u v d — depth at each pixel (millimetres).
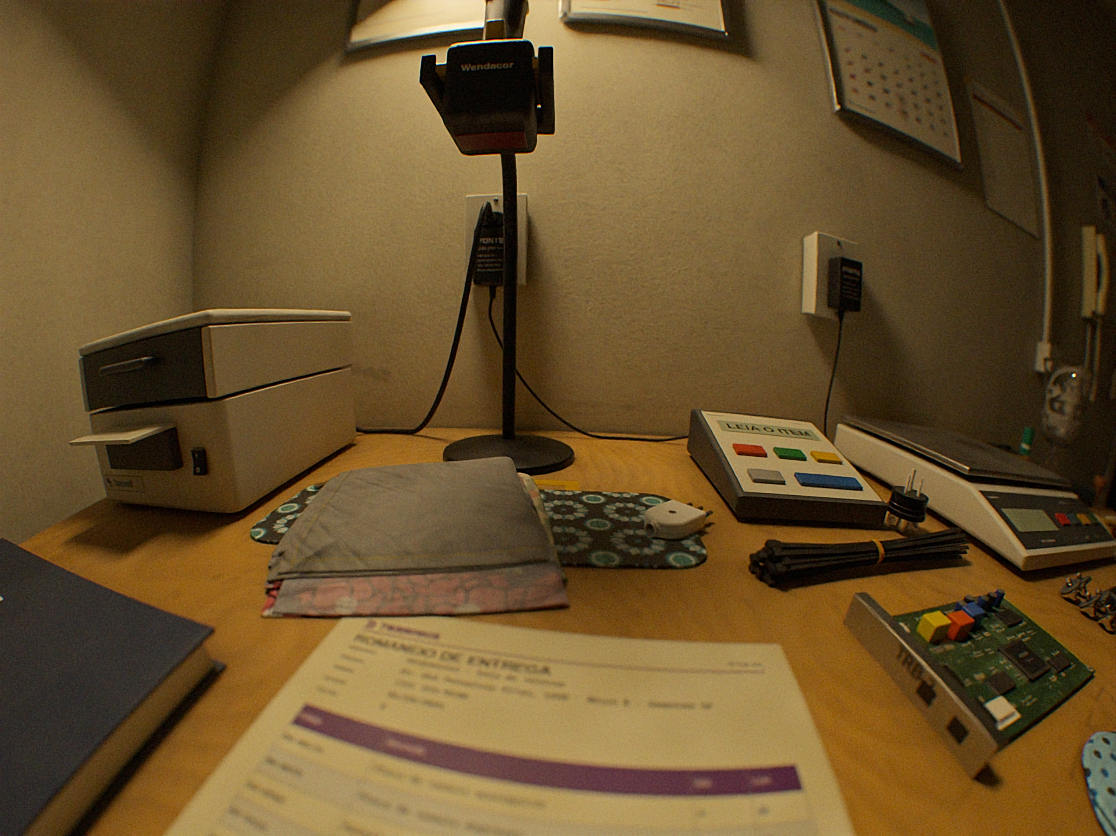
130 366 229
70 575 155
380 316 546
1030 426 500
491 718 142
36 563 157
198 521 284
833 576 229
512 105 201
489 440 451
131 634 128
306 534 238
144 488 282
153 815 77
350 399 473
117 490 286
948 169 368
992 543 224
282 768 110
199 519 287
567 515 312
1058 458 509
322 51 388
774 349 525
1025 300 416
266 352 305
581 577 238
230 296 538
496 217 428
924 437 377
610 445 514
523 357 557
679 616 202
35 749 62
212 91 399
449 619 198
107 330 379
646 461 454
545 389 570
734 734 130
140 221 382
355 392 585
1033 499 236
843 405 542
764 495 300
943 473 292
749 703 143
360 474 339
